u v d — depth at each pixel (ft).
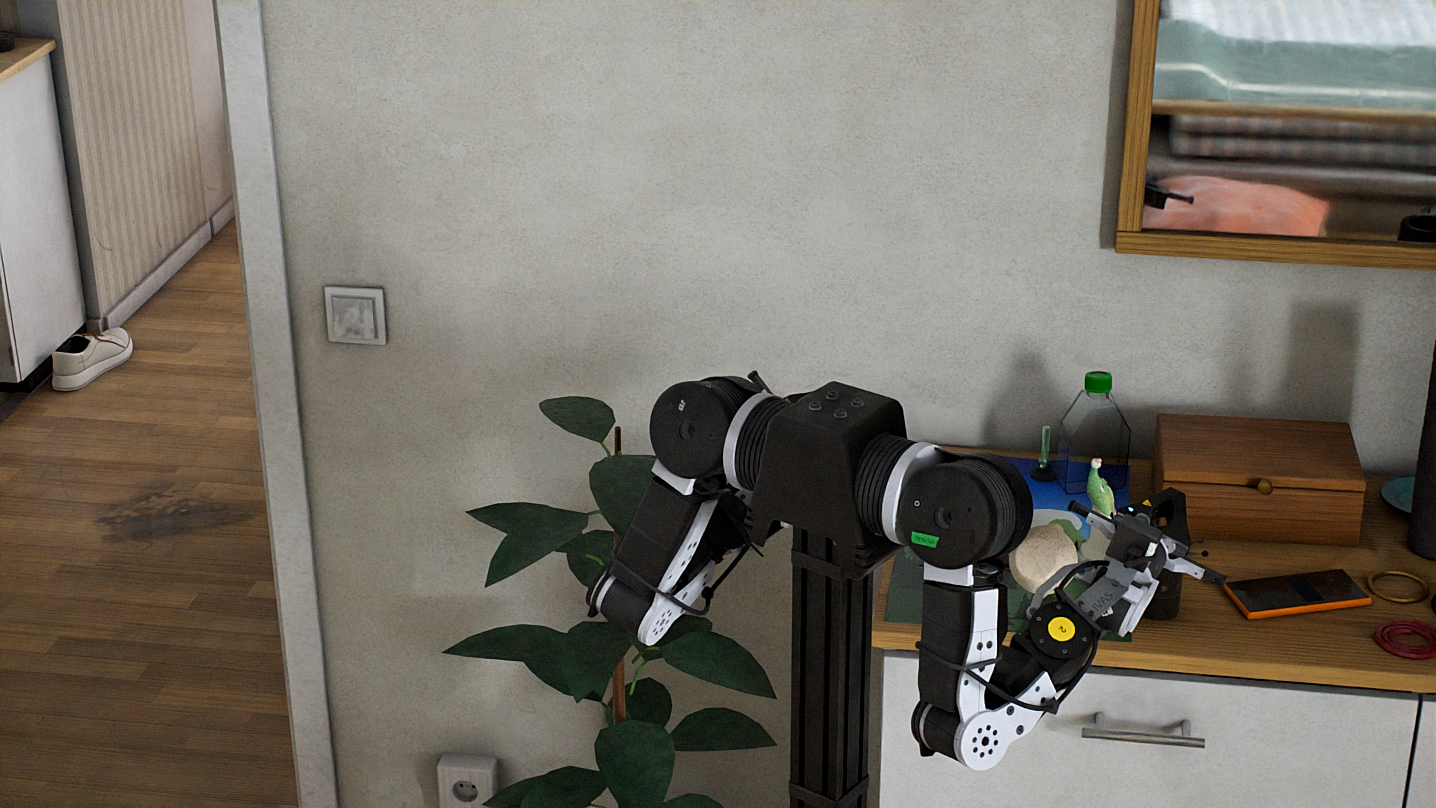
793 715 7.544
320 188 9.516
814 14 8.830
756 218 9.250
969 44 8.780
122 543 14.578
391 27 9.145
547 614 10.276
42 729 12.590
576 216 9.379
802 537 7.230
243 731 12.566
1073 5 8.646
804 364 9.506
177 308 18.216
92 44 17.111
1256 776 8.168
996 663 7.040
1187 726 8.069
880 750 8.454
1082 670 7.062
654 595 7.584
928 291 9.267
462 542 10.180
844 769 7.590
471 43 9.118
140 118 18.085
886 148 9.024
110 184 17.601
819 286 9.337
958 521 6.731
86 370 16.837
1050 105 8.835
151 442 15.947
